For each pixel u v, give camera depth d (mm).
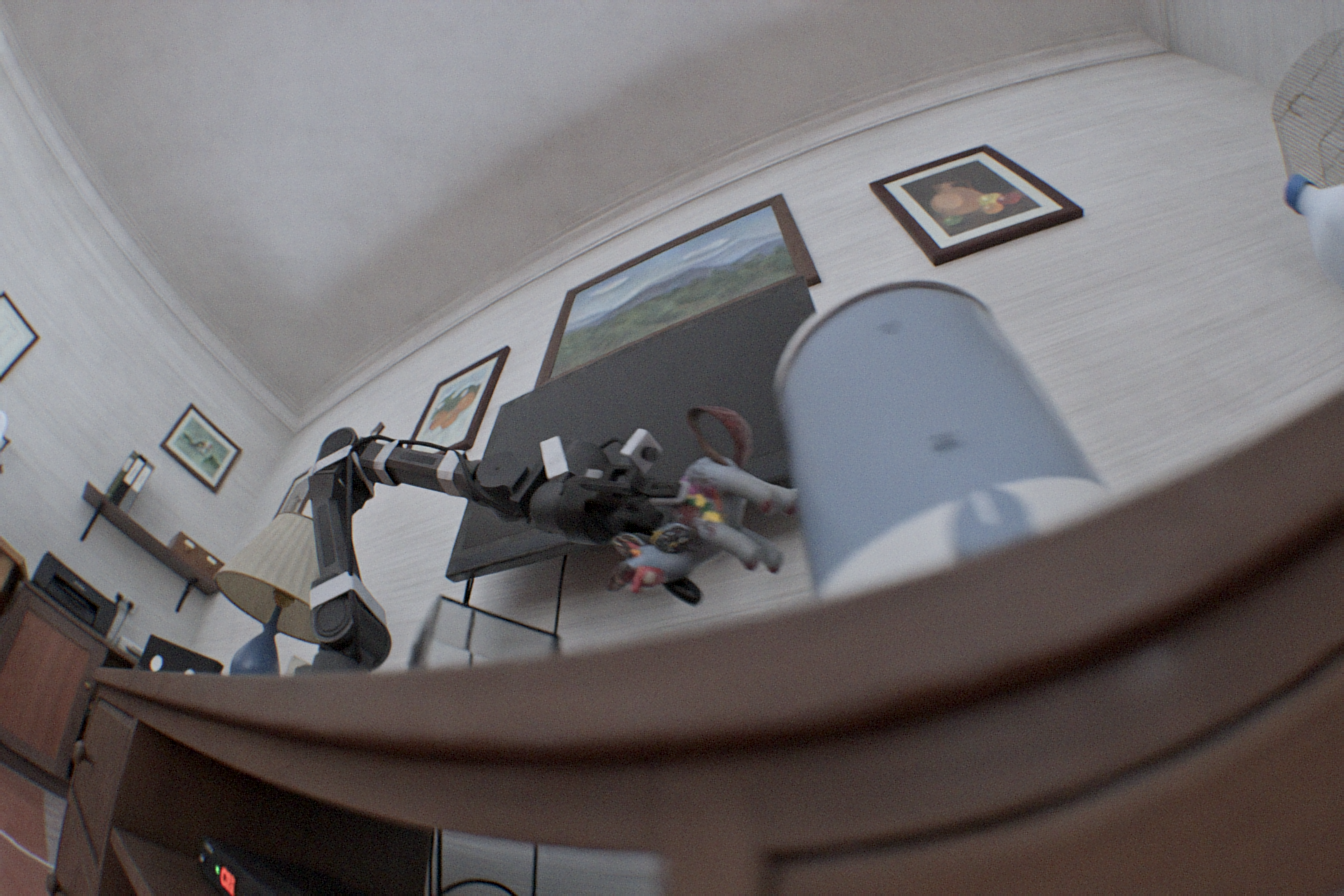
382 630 495
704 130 1833
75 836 217
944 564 93
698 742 97
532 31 1520
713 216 1734
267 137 1625
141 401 1800
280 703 156
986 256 979
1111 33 1343
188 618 1777
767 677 94
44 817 408
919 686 80
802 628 98
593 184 1979
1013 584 83
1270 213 638
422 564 1168
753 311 971
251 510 2358
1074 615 73
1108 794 64
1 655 607
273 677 171
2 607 770
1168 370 614
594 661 114
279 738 172
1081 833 62
